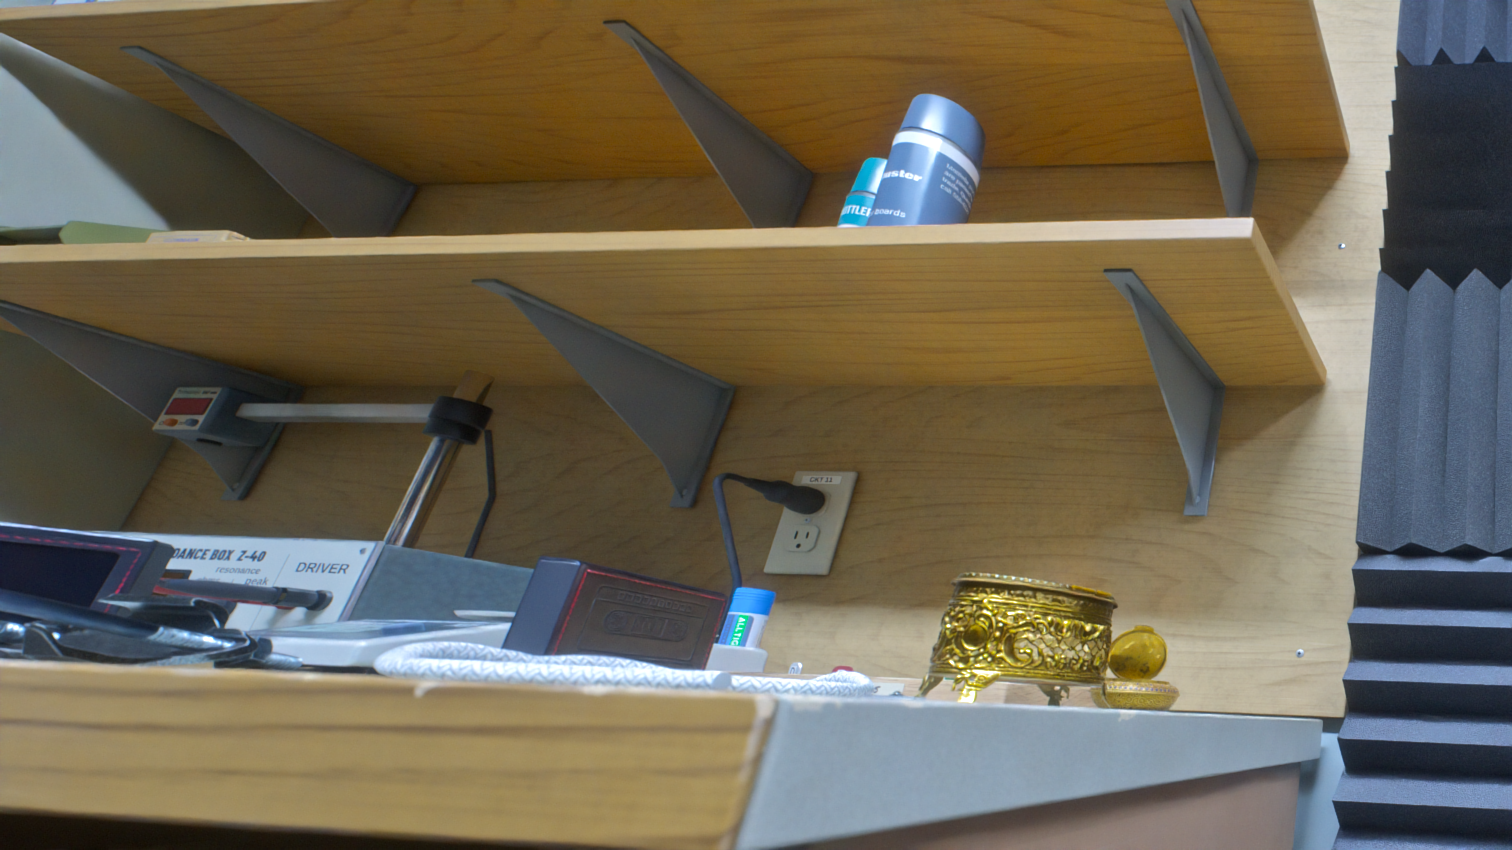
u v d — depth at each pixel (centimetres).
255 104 73.5
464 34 64.7
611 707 14.1
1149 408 68.2
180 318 63.3
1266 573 62.5
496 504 71.1
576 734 14.0
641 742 13.8
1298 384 66.8
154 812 14.2
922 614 64.0
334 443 75.0
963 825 21.0
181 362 70.3
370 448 74.5
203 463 75.7
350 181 80.2
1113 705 46.6
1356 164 74.7
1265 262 49.6
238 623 44.1
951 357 64.5
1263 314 55.5
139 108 74.4
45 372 69.9
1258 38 61.9
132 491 74.5
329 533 71.8
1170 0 58.6
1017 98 69.0
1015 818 23.2
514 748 14.0
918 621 63.8
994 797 20.2
